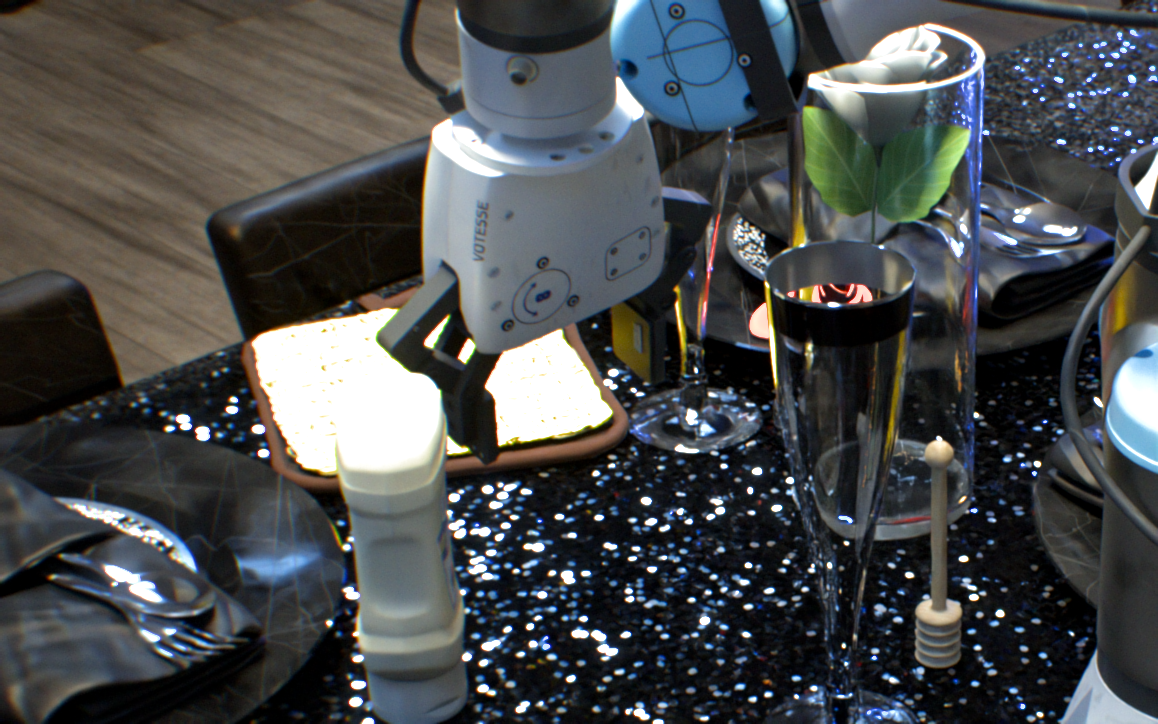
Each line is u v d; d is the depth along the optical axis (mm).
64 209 3357
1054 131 1671
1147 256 997
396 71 3812
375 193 1489
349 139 3578
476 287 1056
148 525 1183
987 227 1448
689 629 1148
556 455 1273
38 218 3331
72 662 1040
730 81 853
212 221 1440
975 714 1092
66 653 1046
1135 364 931
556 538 1214
